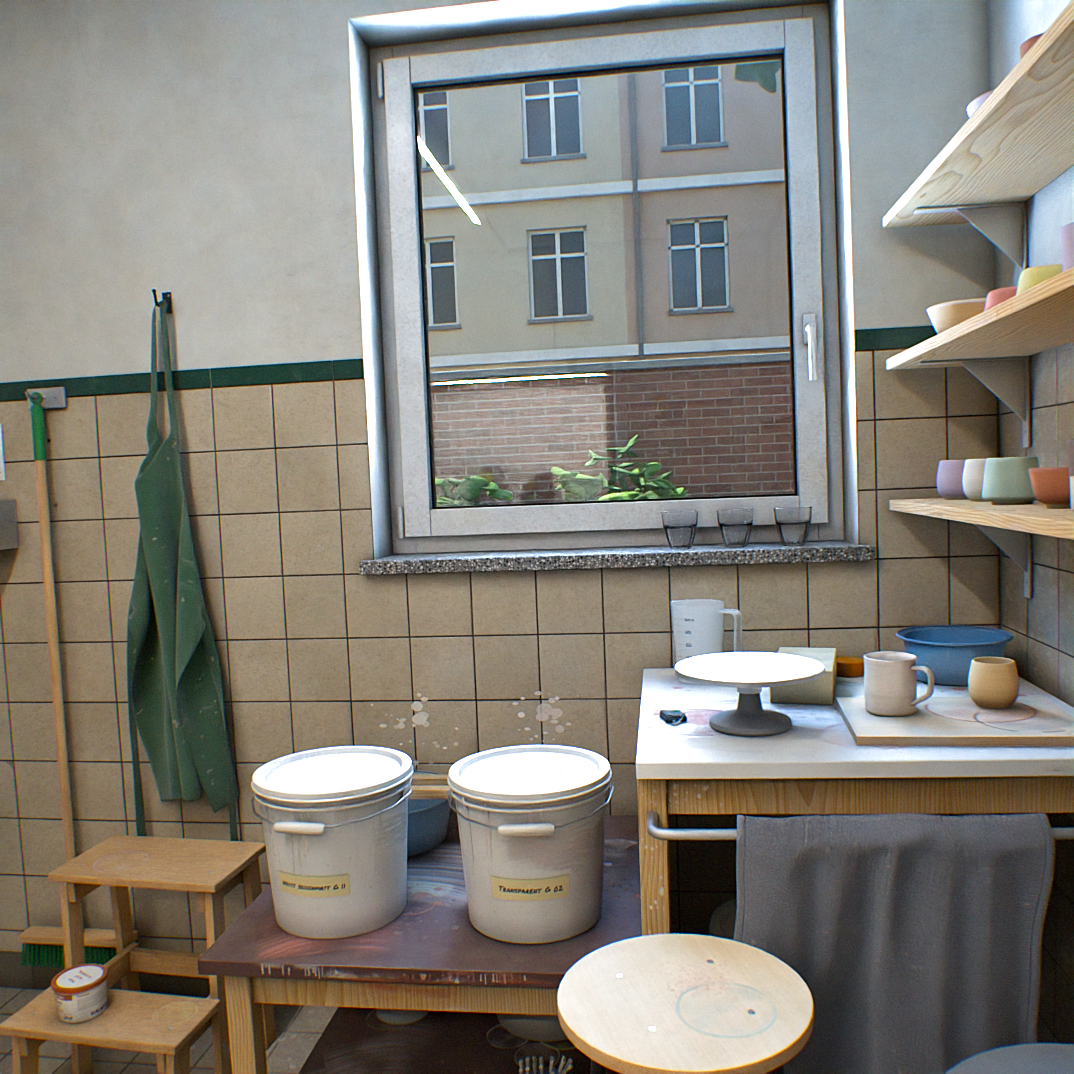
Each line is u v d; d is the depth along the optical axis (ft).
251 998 5.188
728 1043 3.508
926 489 6.681
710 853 7.065
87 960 7.543
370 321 7.346
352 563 7.273
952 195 5.737
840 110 6.793
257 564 7.375
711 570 6.919
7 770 7.795
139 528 7.486
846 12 6.524
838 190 7.001
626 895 5.694
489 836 5.110
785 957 4.424
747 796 4.772
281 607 7.373
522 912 5.110
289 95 7.085
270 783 5.433
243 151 7.162
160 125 7.234
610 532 7.488
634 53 7.138
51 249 7.423
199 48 7.152
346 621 7.318
